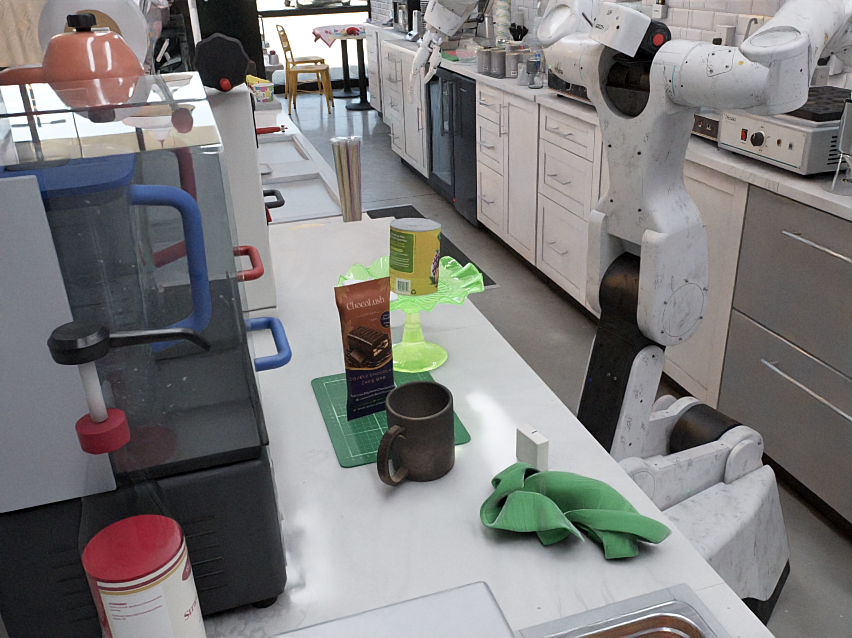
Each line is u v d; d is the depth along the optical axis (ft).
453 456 3.146
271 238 5.858
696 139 8.295
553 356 10.304
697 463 5.642
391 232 3.750
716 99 3.967
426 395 3.187
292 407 3.652
